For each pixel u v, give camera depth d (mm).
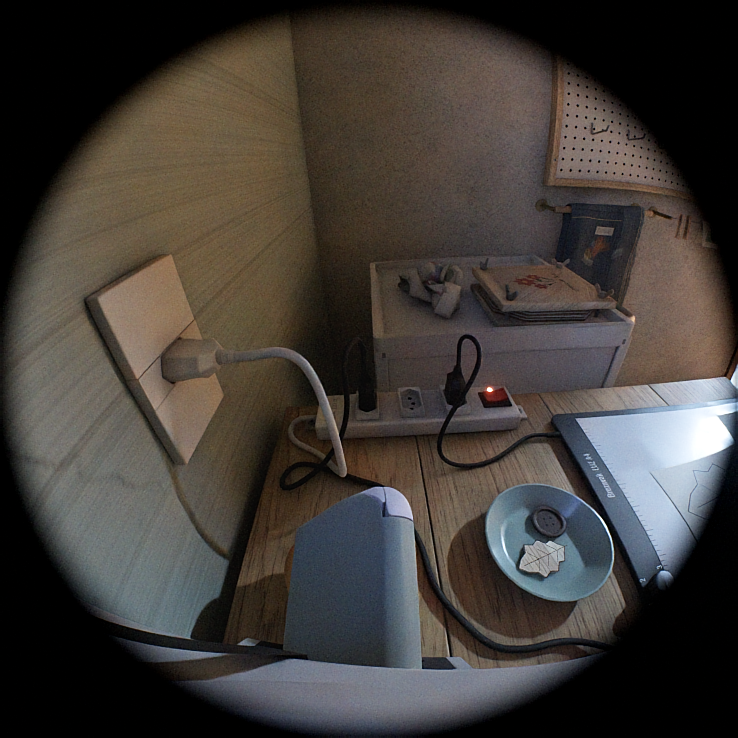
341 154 722
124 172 164
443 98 654
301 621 91
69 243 130
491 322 520
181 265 227
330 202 784
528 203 780
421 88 644
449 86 640
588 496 283
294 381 532
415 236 831
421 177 752
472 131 692
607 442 322
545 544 244
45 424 116
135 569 158
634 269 870
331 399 391
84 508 131
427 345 464
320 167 738
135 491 168
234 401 307
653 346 1020
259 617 221
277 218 482
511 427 356
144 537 169
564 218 751
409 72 625
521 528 261
